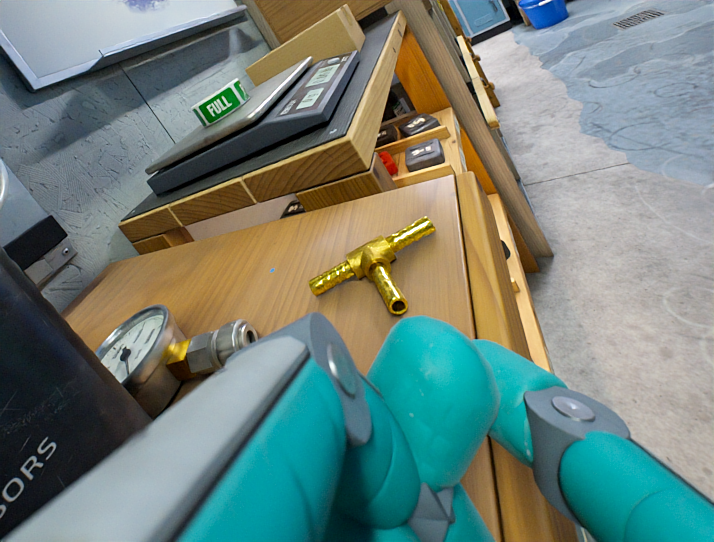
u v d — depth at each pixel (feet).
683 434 2.092
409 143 2.792
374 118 1.212
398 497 0.177
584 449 0.201
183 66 2.600
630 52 5.774
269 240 0.963
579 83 5.816
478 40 10.544
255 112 1.264
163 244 1.625
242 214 2.430
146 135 2.101
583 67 6.171
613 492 0.180
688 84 4.462
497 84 7.485
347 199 1.071
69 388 0.349
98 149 1.831
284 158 1.128
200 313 0.837
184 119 2.395
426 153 2.458
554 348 2.823
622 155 4.090
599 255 3.256
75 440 0.336
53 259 1.467
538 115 5.693
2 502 0.290
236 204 1.292
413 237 0.619
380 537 0.181
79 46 1.936
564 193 4.080
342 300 0.618
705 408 2.131
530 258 3.404
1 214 1.390
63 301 1.452
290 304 0.686
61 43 1.859
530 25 9.423
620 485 0.179
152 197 1.793
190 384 0.648
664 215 3.243
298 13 3.492
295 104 1.307
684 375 2.298
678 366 2.349
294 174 1.115
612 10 7.475
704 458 1.978
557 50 7.285
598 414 0.223
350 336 0.544
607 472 0.187
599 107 5.024
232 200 1.292
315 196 1.118
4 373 0.317
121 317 1.062
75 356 0.369
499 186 3.412
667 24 5.881
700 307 2.546
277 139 1.237
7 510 0.291
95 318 1.167
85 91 1.903
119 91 2.074
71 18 1.967
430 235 0.637
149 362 0.614
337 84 1.369
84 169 1.733
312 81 1.552
